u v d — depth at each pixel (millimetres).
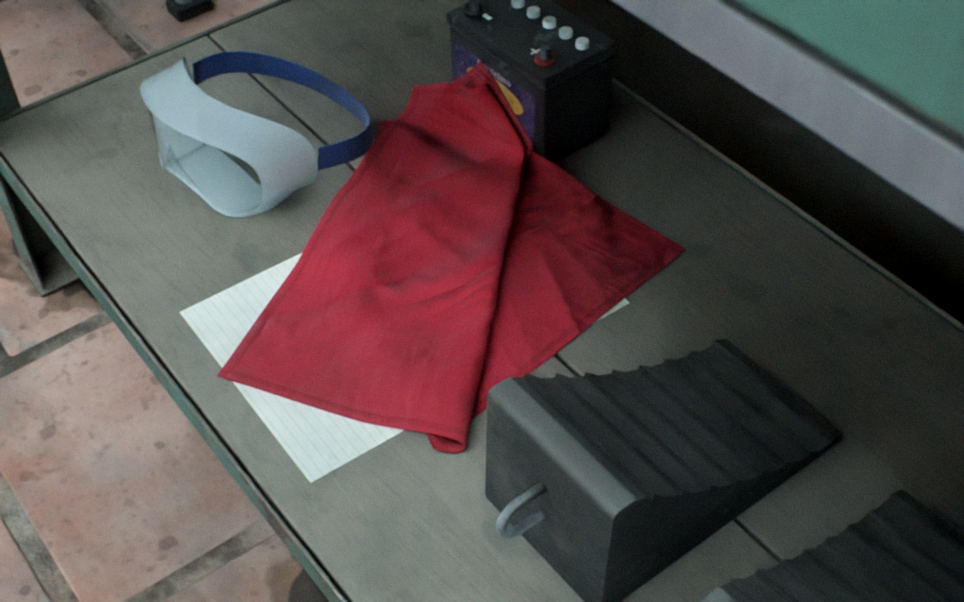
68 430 997
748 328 841
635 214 921
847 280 869
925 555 698
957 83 180
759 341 832
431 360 815
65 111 1023
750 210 921
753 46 216
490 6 956
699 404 764
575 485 642
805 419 774
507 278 876
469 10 946
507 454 694
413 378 803
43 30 1389
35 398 1021
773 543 724
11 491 959
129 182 959
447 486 758
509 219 903
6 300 1098
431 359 816
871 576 669
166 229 921
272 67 1028
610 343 834
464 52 961
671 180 946
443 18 1101
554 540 694
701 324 844
